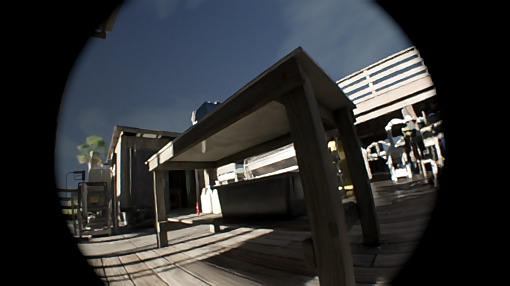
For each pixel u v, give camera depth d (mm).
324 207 492
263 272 829
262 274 809
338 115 1053
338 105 999
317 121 563
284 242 1248
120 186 4527
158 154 1451
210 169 2116
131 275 898
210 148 1519
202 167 2000
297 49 531
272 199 861
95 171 2664
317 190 511
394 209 1466
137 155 5014
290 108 594
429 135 2362
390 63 4471
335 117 1066
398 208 1459
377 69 4745
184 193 8686
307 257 515
